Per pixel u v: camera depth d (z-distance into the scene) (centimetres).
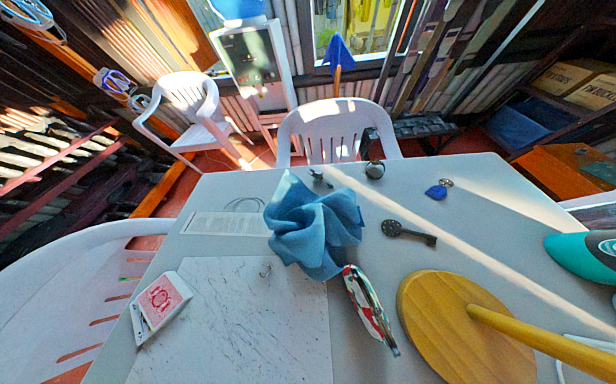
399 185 34.5
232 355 20.5
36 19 67.5
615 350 16.6
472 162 36.2
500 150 123.8
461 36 69.3
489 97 120.6
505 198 29.8
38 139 86.2
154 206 118.1
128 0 75.1
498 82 109.4
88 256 34.0
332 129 62.0
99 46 92.4
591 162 63.9
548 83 92.6
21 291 27.4
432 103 125.4
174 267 28.7
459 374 16.1
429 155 125.8
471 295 19.9
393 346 14.2
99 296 34.7
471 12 62.6
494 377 15.7
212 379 19.3
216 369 19.8
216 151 169.1
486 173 33.9
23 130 101.2
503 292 21.4
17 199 93.5
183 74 102.1
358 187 35.4
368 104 53.7
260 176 41.4
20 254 90.2
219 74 107.6
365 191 34.5
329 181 37.5
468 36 69.3
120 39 95.3
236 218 33.8
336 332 20.8
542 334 12.5
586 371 10.3
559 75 88.2
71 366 29.6
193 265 28.5
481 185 32.2
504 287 21.7
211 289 25.7
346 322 21.3
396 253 26.0
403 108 130.5
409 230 27.1
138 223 39.4
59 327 29.7
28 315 27.6
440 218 28.8
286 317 22.3
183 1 104.0
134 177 134.6
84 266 33.4
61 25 85.3
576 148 69.2
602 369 9.6
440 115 117.4
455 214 29.0
